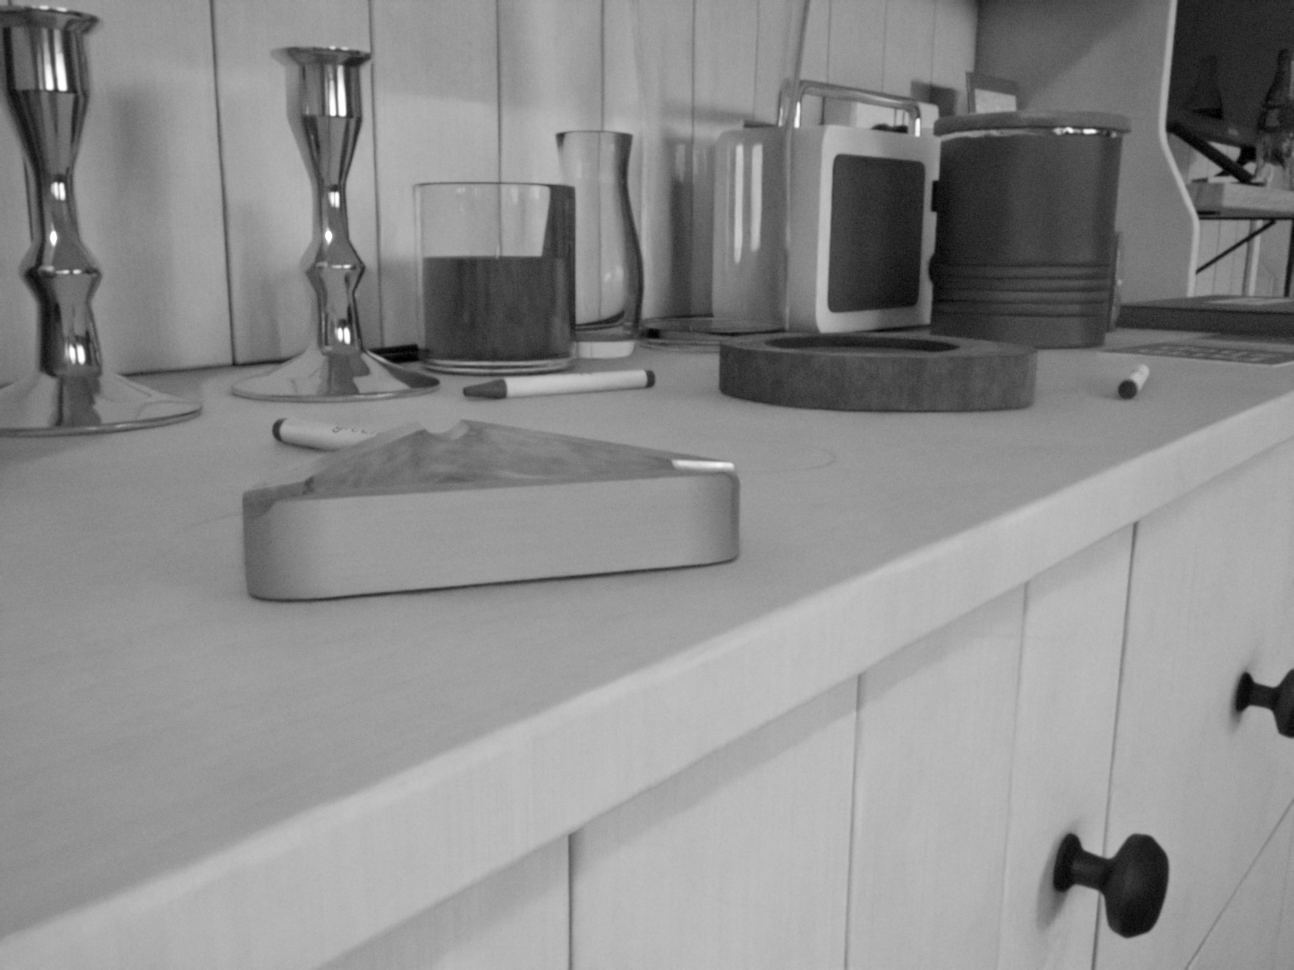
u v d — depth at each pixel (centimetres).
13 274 52.3
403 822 15.5
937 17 113.7
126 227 55.9
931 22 112.9
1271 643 64.3
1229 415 47.2
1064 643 38.3
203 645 20.3
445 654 19.9
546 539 23.9
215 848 13.7
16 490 32.1
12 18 39.8
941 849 32.7
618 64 80.4
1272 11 158.9
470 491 23.2
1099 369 63.0
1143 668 45.7
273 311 62.6
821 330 77.2
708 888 23.7
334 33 63.1
